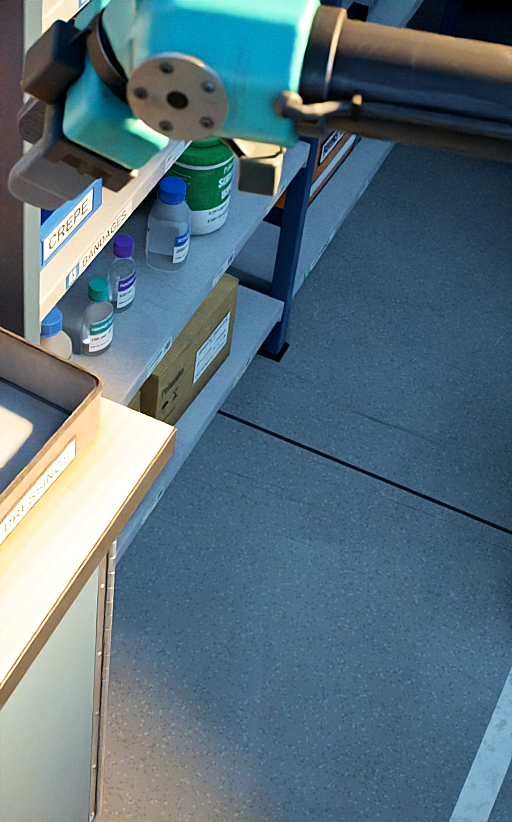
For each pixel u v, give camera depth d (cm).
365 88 68.2
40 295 151.6
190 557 233.6
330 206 274.3
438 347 272.3
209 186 205.8
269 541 237.5
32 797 155.2
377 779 210.3
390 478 249.4
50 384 133.8
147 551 233.4
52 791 162.4
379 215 296.3
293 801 206.4
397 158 309.8
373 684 221.2
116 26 77.2
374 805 207.4
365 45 68.2
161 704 214.8
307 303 276.3
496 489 250.3
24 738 143.8
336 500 244.8
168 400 224.7
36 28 124.9
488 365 270.6
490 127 67.3
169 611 226.1
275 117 68.8
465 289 284.1
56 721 152.8
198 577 231.1
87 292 202.1
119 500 129.5
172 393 225.0
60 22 80.6
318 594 231.4
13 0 121.4
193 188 205.6
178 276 206.2
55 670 145.2
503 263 290.6
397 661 224.5
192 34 67.7
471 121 67.4
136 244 209.8
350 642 225.9
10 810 148.9
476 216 299.7
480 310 280.5
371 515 243.5
